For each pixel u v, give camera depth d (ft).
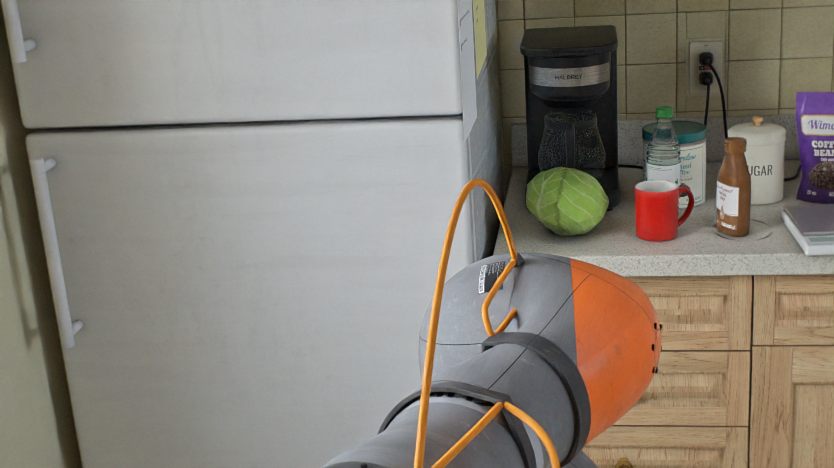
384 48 6.071
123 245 6.641
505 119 8.675
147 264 6.658
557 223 6.926
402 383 6.677
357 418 6.790
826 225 6.726
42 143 6.508
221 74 6.238
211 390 6.864
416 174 6.266
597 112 7.912
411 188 6.295
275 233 6.489
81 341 6.879
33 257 6.891
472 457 2.880
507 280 3.693
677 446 7.173
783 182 7.540
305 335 6.664
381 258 6.449
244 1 6.094
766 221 7.156
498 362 3.312
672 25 8.291
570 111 7.792
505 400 3.112
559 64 7.271
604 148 7.984
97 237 6.647
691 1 8.221
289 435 6.888
